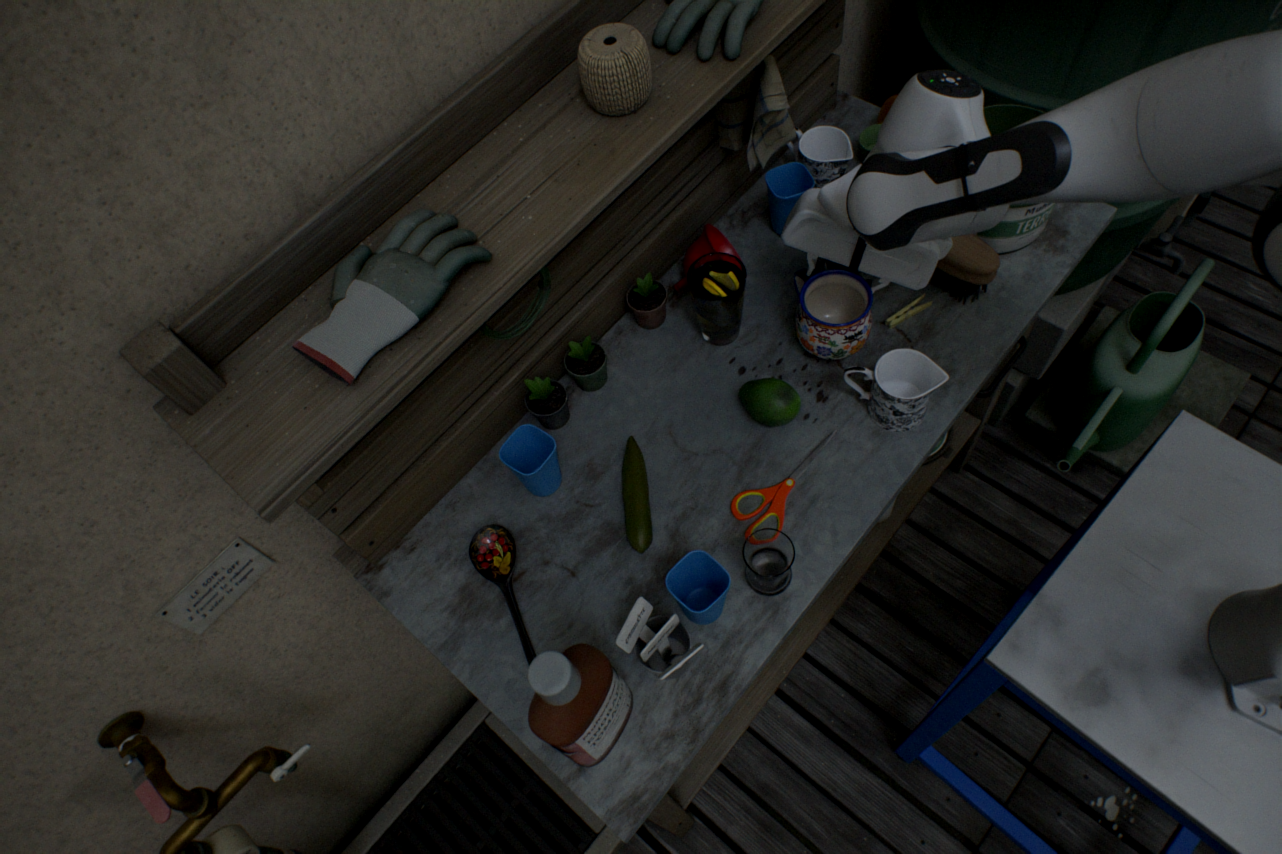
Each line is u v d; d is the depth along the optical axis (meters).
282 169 0.802
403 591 1.110
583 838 1.654
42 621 0.873
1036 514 1.916
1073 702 0.963
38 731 0.950
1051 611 1.015
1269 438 1.929
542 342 1.163
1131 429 1.824
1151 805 1.610
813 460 1.121
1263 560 1.010
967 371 1.154
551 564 1.100
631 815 0.940
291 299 0.842
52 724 0.960
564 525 1.125
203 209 0.763
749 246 1.313
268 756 1.098
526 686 1.026
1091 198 0.719
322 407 0.776
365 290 0.793
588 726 0.839
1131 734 0.939
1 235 0.649
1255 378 2.009
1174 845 1.460
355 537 1.063
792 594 1.037
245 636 1.141
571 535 1.116
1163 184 0.669
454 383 1.046
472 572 1.109
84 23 0.615
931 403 1.138
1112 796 1.626
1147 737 0.935
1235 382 1.967
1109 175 0.690
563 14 0.915
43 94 0.620
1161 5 1.117
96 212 0.693
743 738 1.769
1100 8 1.143
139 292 0.759
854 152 1.379
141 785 0.965
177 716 1.122
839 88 1.619
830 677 1.827
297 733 1.380
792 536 1.073
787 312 1.243
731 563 1.067
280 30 0.728
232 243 0.804
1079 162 0.697
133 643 0.989
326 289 0.847
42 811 1.025
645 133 0.894
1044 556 1.869
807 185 1.257
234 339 0.816
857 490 1.092
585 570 1.089
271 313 0.833
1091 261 1.598
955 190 0.783
